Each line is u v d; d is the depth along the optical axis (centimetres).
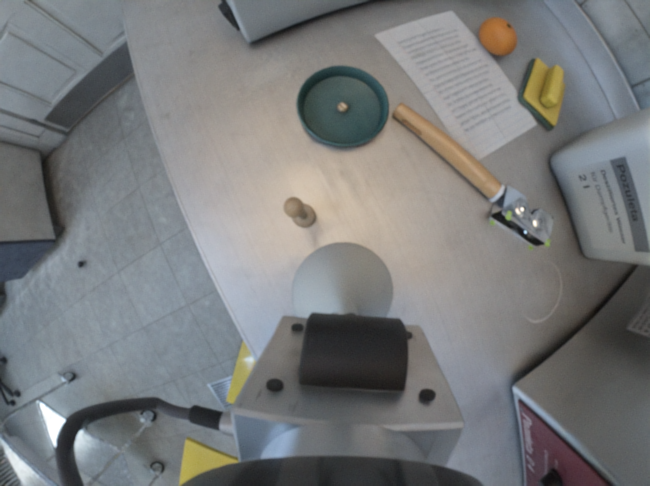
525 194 26.3
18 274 109.1
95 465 92.2
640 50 12.3
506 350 27.4
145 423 114.7
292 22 25.0
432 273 27.4
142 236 121.6
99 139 120.4
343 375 9.7
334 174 27.3
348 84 26.3
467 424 28.1
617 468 7.6
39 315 129.4
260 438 8.3
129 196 121.0
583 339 23.4
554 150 25.7
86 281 125.0
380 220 27.4
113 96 118.7
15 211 88.4
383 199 27.2
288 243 27.9
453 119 26.3
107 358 127.0
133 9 27.1
